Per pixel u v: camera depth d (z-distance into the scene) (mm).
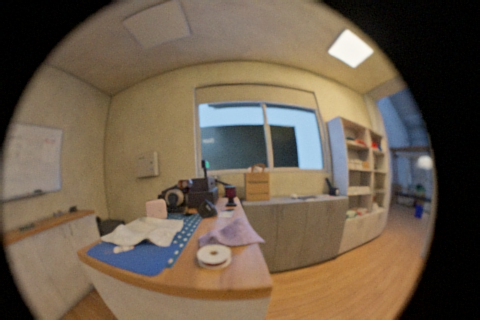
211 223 566
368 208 1098
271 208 1136
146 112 1461
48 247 398
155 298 221
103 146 1570
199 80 1340
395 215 1275
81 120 997
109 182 1659
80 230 847
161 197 881
